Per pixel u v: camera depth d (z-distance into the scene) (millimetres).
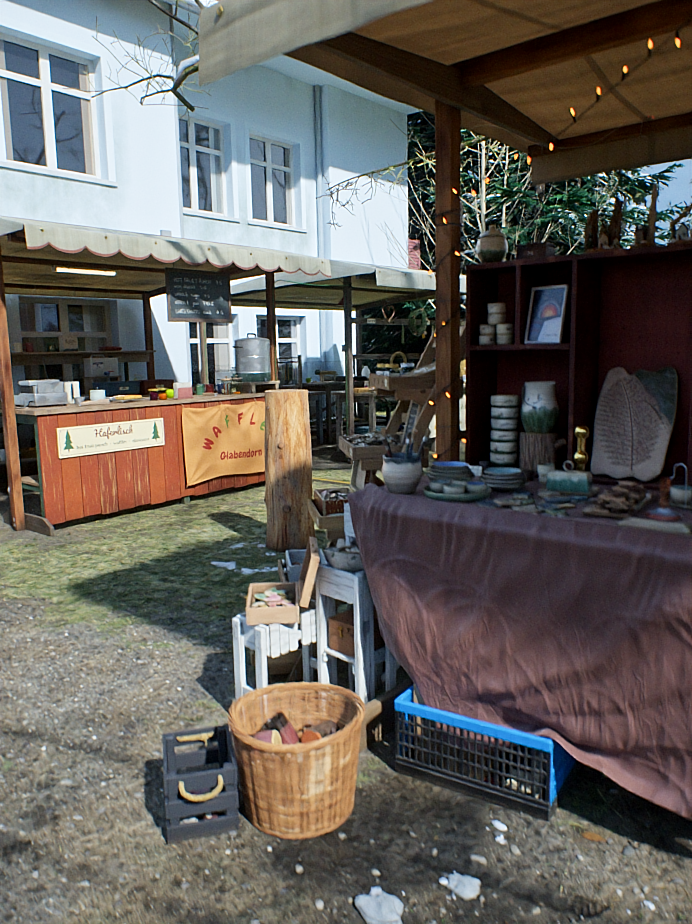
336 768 2017
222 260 5888
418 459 2355
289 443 4654
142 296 8543
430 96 2415
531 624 2000
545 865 1844
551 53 2285
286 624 2491
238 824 1993
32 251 6153
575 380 2482
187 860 1888
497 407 2690
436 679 2217
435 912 1698
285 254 6420
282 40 1674
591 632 1904
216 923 1678
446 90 2437
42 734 2529
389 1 1478
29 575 4362
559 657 1965
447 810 2071
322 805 2035
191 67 4513
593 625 1899
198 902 1743
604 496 2048
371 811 2073
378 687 2816
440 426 2711
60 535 5314
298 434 4677
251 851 1917
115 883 1811
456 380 2691
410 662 2260
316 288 9561
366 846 1928
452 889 1762
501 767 2257
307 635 2565
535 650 2008
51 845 1956
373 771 2269
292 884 1796
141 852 1922
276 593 2631
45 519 5326
